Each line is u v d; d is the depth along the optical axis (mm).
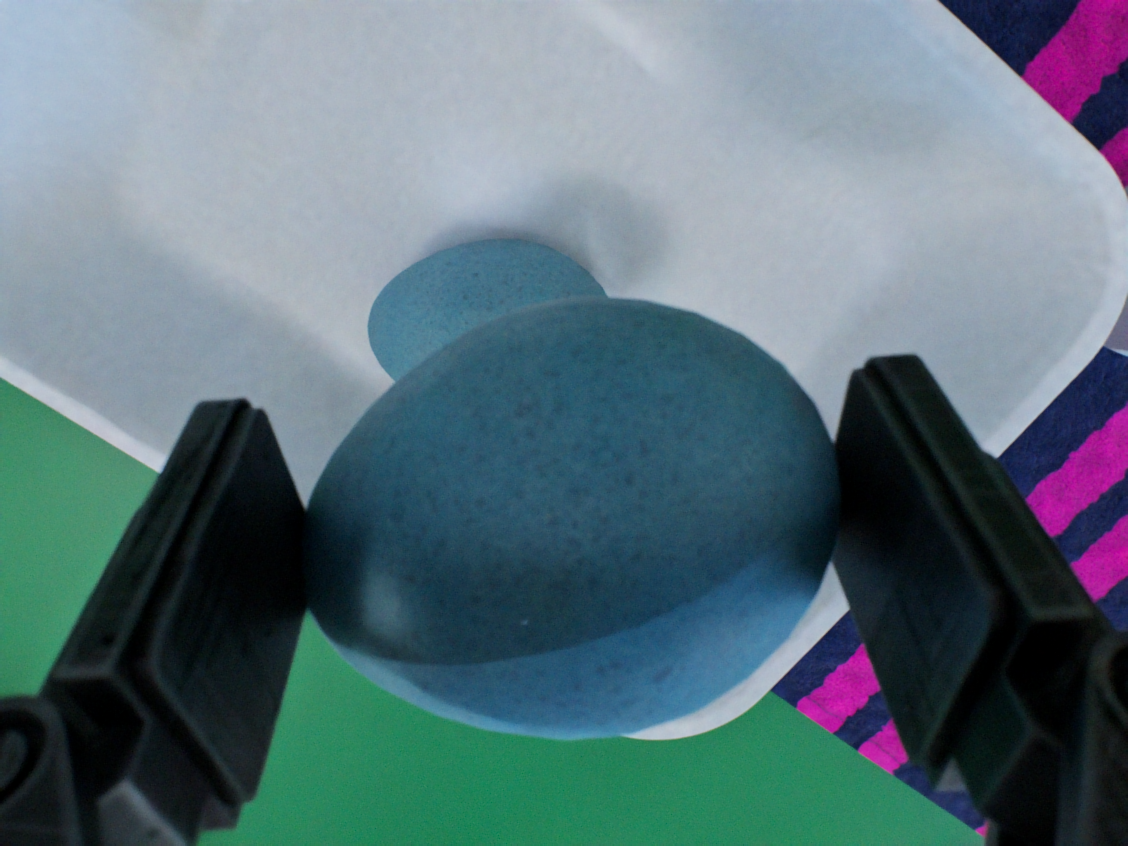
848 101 216
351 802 353
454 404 88
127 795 66
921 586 79
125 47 224
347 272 261
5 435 286
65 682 65
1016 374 219
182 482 82
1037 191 207
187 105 244
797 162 247
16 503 295
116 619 69
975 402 224
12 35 199
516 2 234
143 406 227
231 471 85
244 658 86
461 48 238
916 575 80
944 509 74
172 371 238
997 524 71
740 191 251
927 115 206
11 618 314
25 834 57
